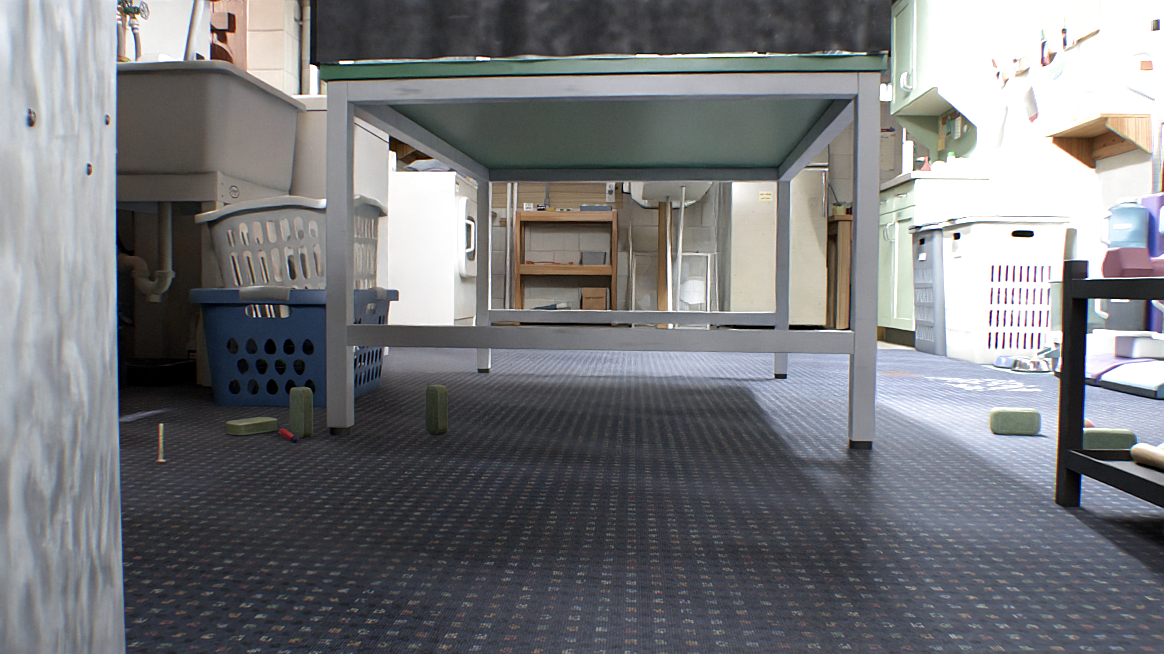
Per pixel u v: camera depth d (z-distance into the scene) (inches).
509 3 65.10
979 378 118.16
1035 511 46.31
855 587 34.45
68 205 16.28
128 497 47.73
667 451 63.57
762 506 47.52
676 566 37.10
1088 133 131.10
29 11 12.71
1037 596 33.23
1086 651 27.97
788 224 115.28
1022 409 71.15
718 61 64.18
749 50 63.19
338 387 68.67
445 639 29.09
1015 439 69.17
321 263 102.22
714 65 64.22
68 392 16.17
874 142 63.61
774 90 64.22
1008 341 141.50
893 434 71.54
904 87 197.21
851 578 35.55
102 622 19.93
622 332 66.12
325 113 114.47
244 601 32.25
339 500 47.98
